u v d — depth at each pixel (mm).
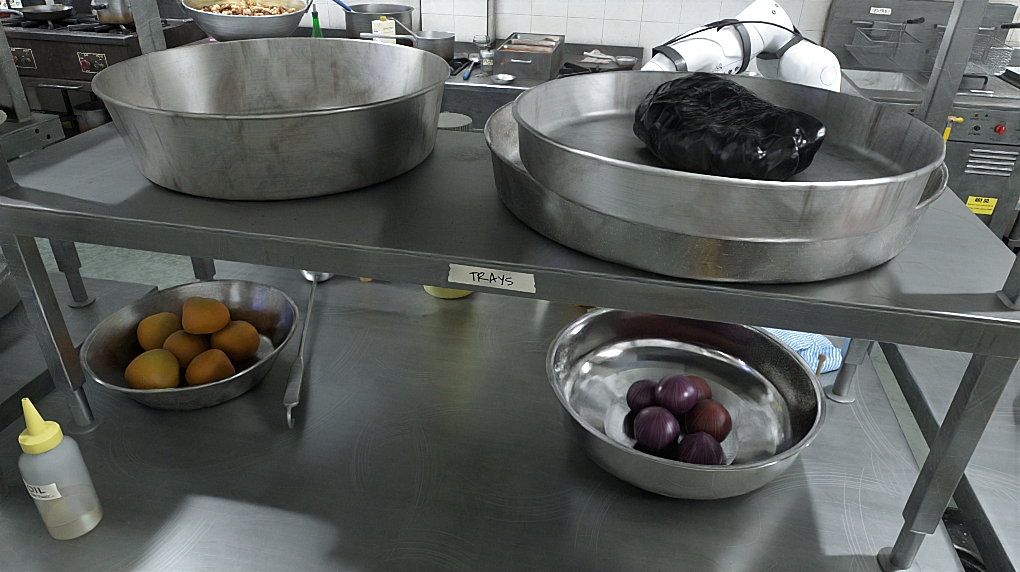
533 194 716
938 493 751
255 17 3309
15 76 1102
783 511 900
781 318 658
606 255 681
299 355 1117
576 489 925
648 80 891
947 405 1038
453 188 859
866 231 572
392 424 1030
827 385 1132
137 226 762
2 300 1252
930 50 3282
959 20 817
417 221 770
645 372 1140
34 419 769
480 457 974
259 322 1230
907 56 3036
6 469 933
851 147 795
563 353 1057
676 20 3586
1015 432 988
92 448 972
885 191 551
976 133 2862
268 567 808
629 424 1041
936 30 3265
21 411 1089
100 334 1100
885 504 915
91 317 1267
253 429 1014
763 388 1071
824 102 821
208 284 1238
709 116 687
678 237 633
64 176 864
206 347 1127
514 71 3215
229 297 1243
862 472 966
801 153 660
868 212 557
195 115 725
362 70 1123
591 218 668
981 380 675
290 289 1372
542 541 849
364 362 1165
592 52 3702
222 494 903
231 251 752
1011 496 880
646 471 850
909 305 633
